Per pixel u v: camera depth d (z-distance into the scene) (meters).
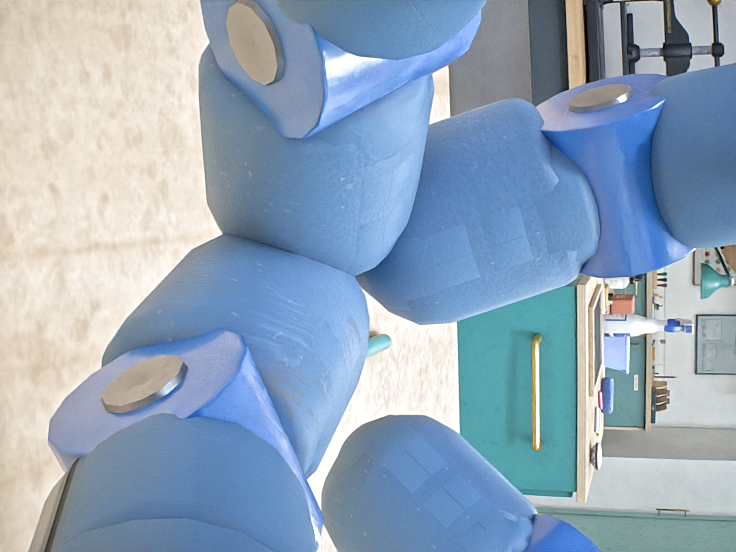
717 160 0.078
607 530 4.994
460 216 0.084
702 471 5.139
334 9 0.056
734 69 0.080
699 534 4.827
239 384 0.060
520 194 0.084
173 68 0.212
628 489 5.297
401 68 0.065
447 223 0.084
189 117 0.220
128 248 0.195
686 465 5.166
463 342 1.847
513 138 0.085
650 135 0.081
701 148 0.078
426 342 0.435
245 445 0.056
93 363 0.182
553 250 0.086
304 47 0.060
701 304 5.697
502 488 0.100
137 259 0.198
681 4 2.805
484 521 0.095
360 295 0.083
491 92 3.046
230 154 0.073
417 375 0.419
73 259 0.176
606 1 2.549
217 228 0.234
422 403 0.428
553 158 0.084
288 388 0.067
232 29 0.065
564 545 0.093
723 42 2.777
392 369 0.382
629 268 0.087
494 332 1.824
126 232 0.194
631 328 2.071
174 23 0.212
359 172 0.072
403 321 0.398
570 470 1.805
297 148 0.069
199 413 0.057
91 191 0.181
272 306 0.071
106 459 0.054
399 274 0.086
